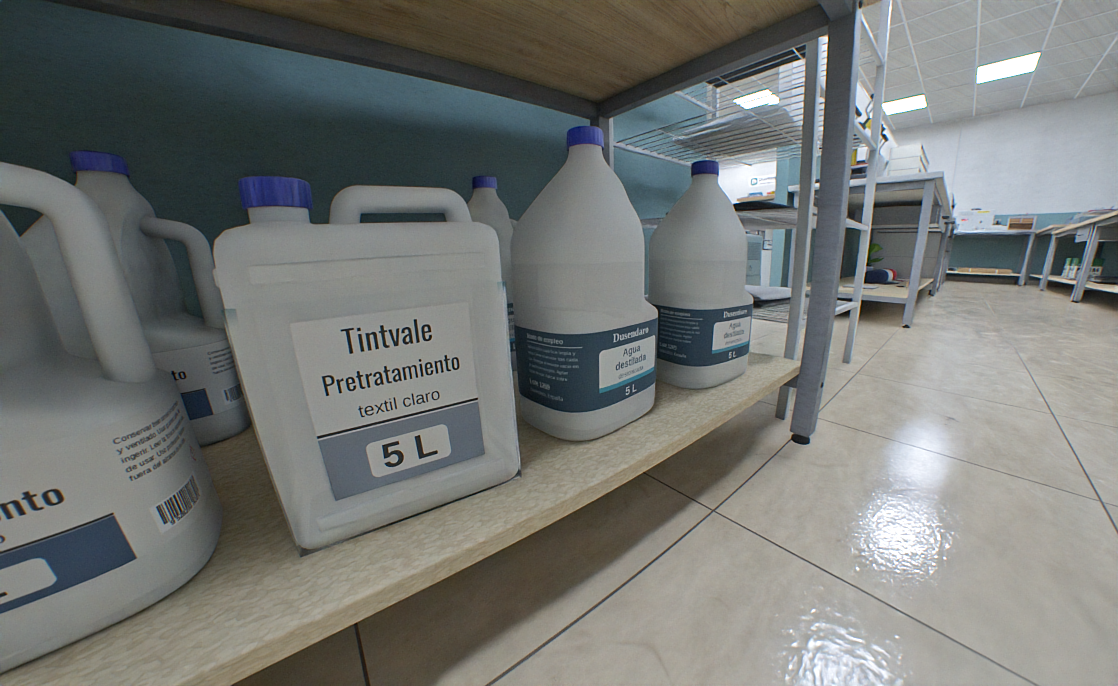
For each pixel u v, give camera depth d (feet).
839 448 2.067
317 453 0.720
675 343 1.748
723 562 1.316
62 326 0.924
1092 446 1.848
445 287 0.825
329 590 0.665
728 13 1.710
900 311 7.319
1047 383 2.896
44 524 0.470
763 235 21.396
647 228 4.170
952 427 2.212
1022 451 1.863
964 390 2.835
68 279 0.912
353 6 1.553
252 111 1.806
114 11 1.224
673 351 1.767
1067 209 14.921
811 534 1.415
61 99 1.335
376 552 0.774
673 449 1.292
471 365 0.900
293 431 0.684
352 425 0.751
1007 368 3.363
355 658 0.957
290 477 0.696
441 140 2.541
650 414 1.512
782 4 1.612
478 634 1.055
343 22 1.660
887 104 16.446
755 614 1.088
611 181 1.239
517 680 0.919
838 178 1.708
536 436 1.348
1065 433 2.020
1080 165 14.277
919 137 19.015
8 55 1.208
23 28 1.216
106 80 1.413
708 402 1.609
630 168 3.819
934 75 13.336
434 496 0.908
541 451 1.241
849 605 1.080
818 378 1.993
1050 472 1.648
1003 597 1.030
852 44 1.515
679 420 1.445
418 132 2.425
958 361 3.665
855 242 10.821
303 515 0.724
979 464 1.778
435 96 2.437
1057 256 15.516
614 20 1.798
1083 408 2.354
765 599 1.139
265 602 0.626
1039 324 5.725
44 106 1.306
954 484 1.634
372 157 2.274
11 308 0.541
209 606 0.607
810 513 1.541
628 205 1.264
